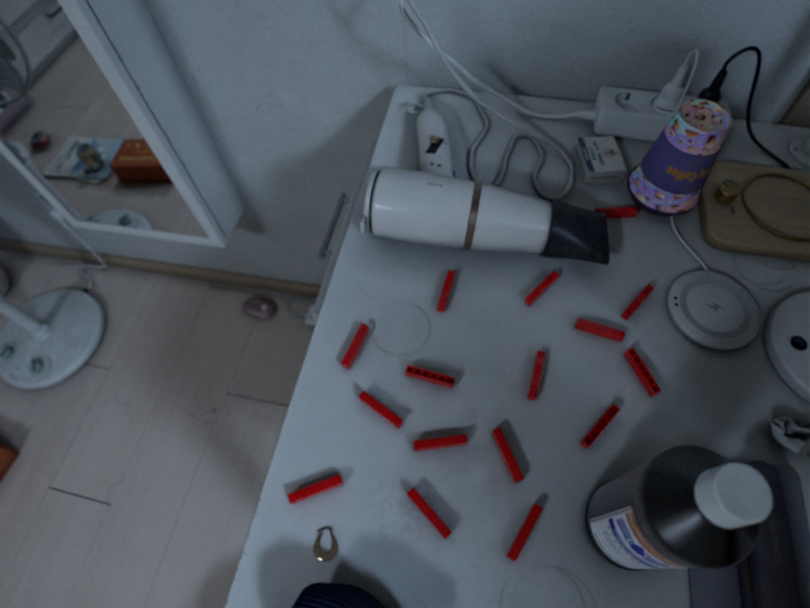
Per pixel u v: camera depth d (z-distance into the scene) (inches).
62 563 41.32
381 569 14.81
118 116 28.94
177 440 46.90
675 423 16.72
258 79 30.44
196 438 46.94
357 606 12.94
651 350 18.21
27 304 54.76
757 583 12.87
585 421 16.93
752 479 9.08
